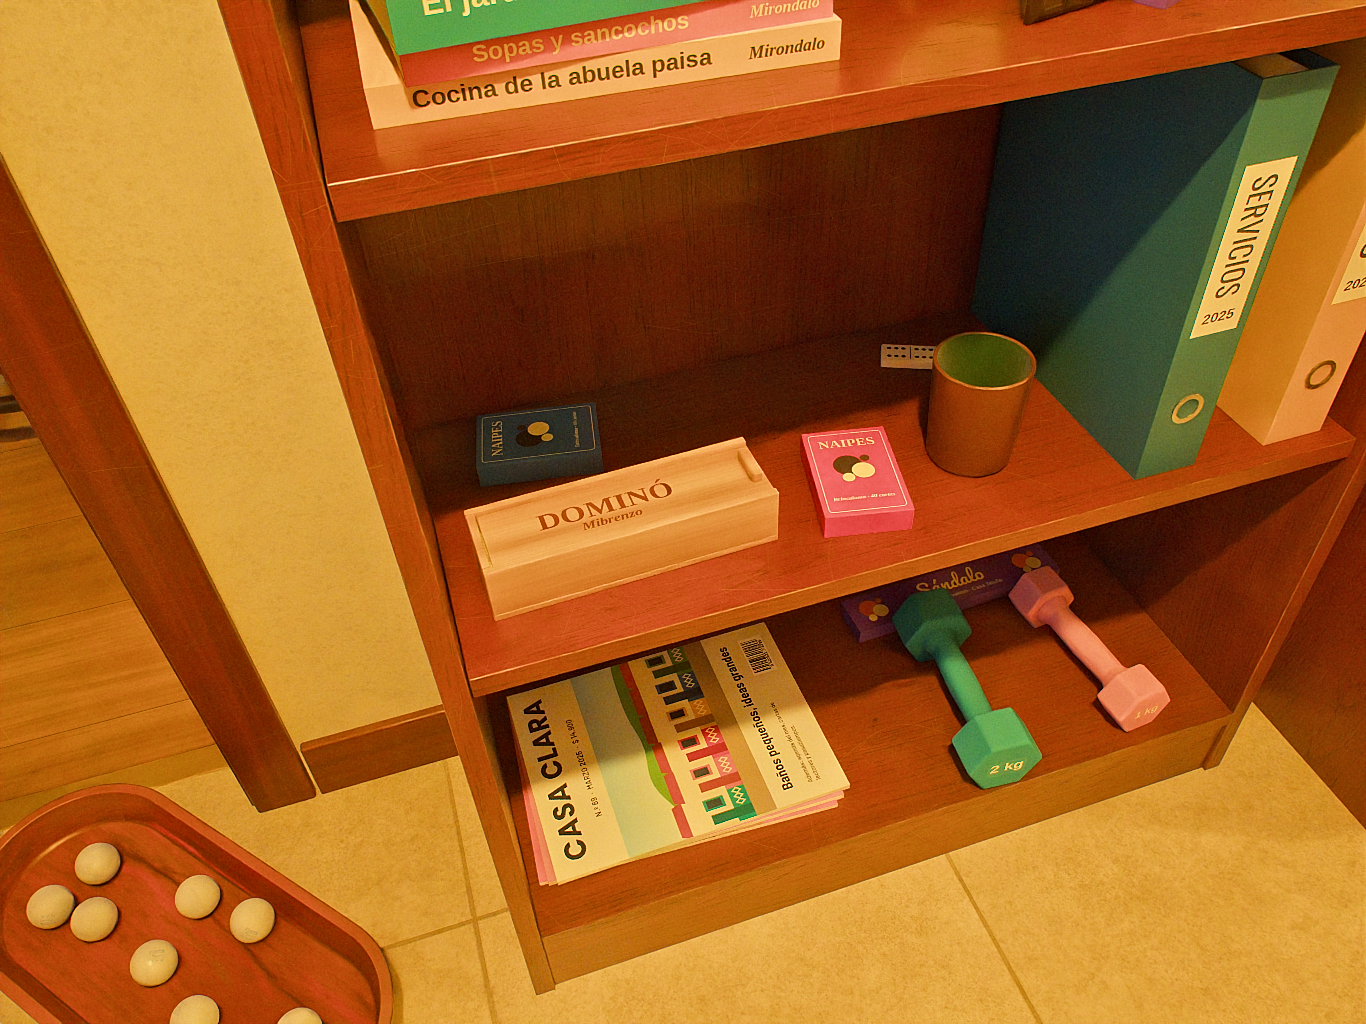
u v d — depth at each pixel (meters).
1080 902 1.011
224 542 0.896
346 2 0.627
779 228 0.859
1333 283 0.723
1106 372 0.796
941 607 1.071
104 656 1.279
